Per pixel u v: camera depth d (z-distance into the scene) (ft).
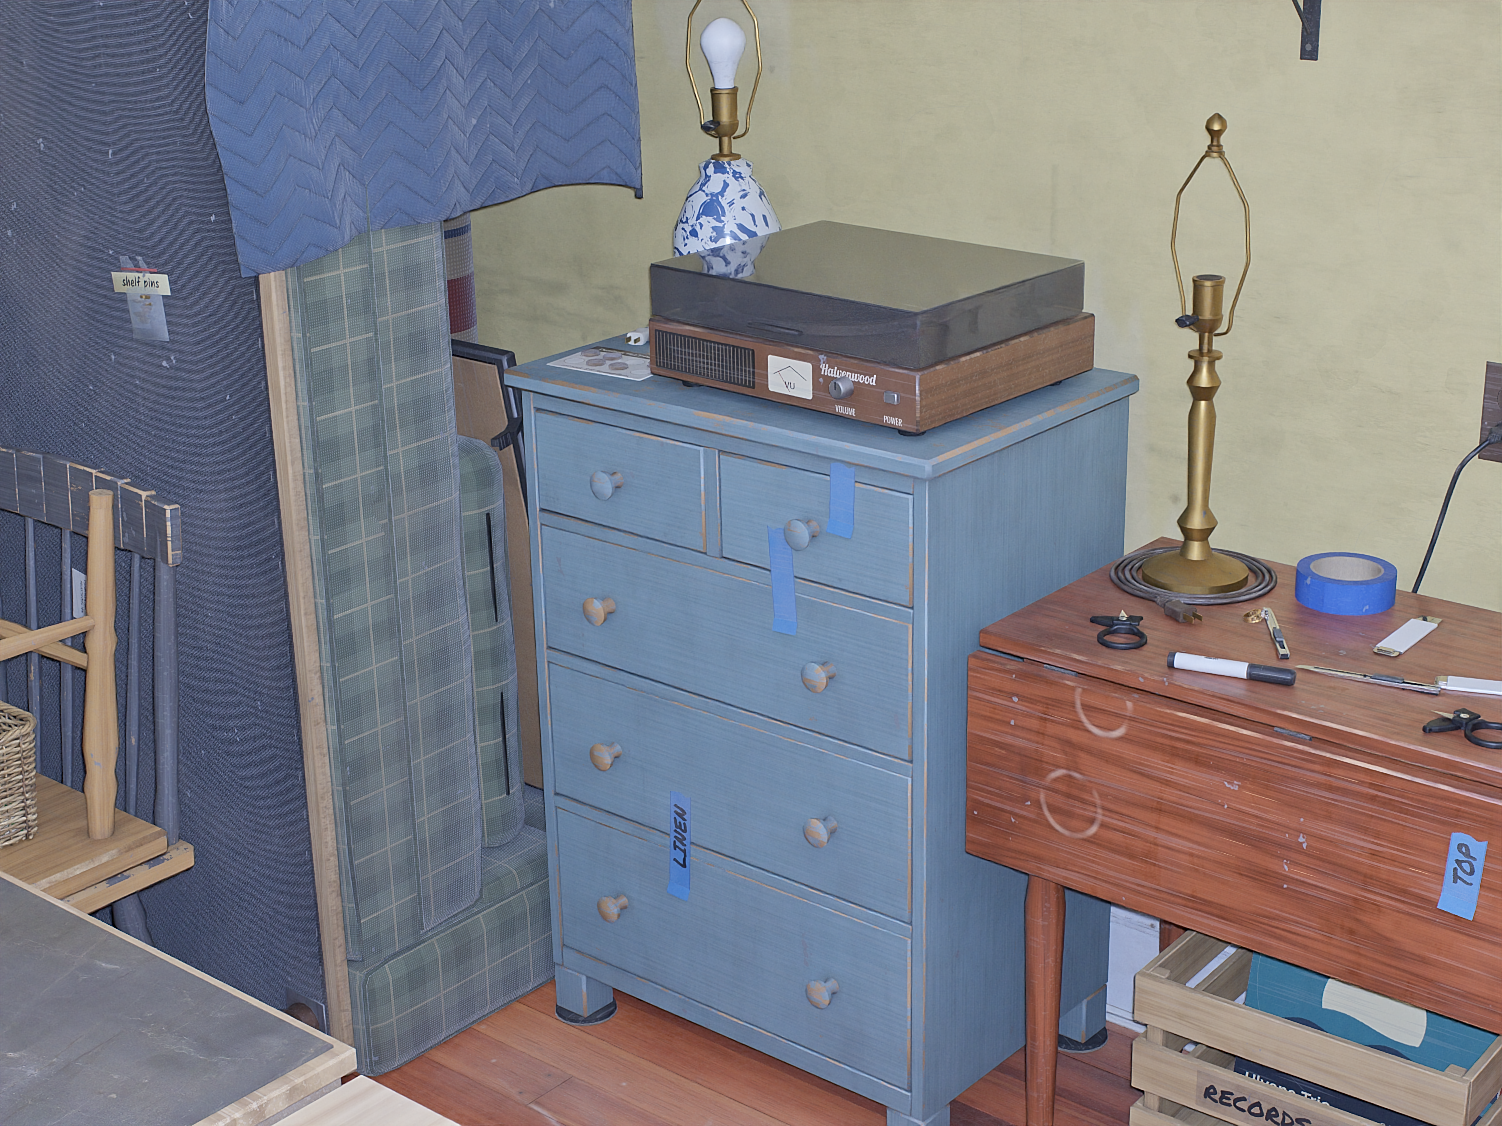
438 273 9.456
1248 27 8.856
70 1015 5.685
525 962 10.722
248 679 9.712
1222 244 9.185
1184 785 7.998
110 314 9.626
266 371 9.066
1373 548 9.121
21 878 8.599
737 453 8.974
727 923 9.756
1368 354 8.906
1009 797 8.526
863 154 10.218
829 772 9.123
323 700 9.546
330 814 9.700
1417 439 8.870
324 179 8.756
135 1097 5.335
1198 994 8.350
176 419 9.524
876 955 9.233
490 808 10.613
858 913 9.234
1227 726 7.823
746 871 9.591
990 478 8.721
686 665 9.485
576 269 11.580
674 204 11.030
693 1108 9.931
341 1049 5.534
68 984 5.827
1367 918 7.664
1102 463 9.345
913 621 8.629
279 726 9.659
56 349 9.962
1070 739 8.267
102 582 8.547
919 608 8.588
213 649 9.821
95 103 9.289
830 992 9.350
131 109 9.146
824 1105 9.932
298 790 9.706
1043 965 8.855
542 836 10.923
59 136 9.515
